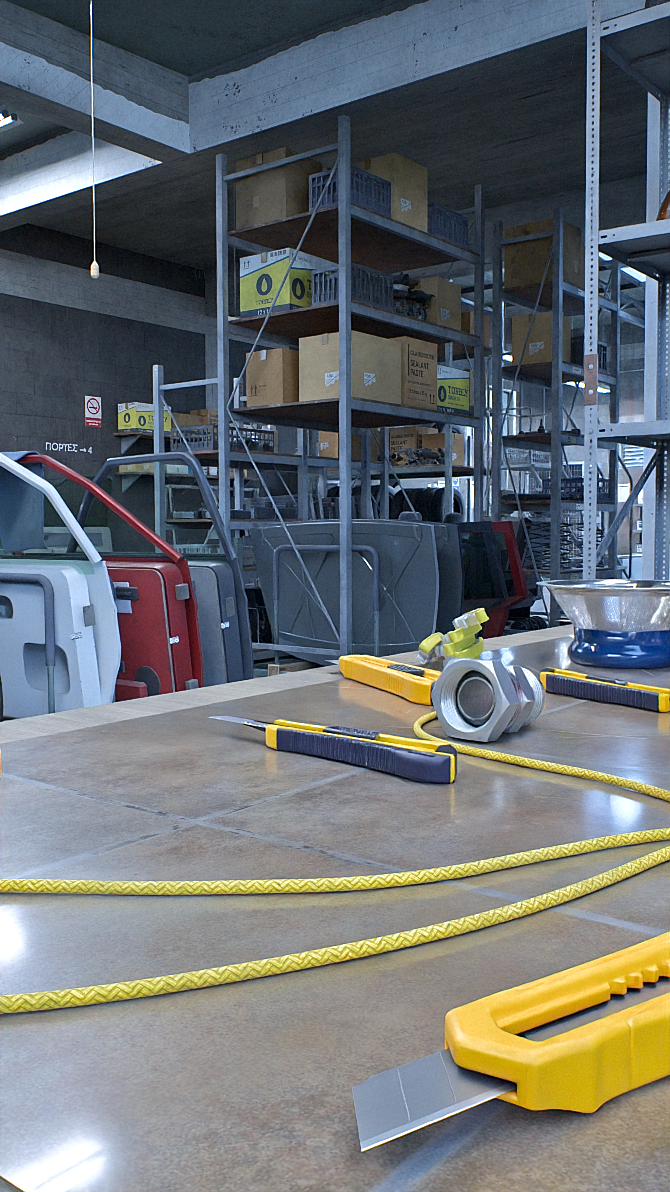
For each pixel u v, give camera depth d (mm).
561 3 4985
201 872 331
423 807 407
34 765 482
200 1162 178
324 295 5999
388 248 6689
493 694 532
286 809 405
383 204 6074
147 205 9213
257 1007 237
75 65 5862
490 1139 185
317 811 402
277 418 6788
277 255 6191
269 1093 201
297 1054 215
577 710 622
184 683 4268
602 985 221
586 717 599
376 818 392
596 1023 197
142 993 240
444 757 442
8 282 9582
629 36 3099
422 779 443
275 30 5930
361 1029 226
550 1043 190
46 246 9894
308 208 6270
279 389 6244
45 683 4362
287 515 7087
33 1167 177
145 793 430
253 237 6424
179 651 4241
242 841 364
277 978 252
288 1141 185
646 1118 191
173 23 5813
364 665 727
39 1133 187
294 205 6167
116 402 10641
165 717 605
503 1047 189
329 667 832
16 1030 226
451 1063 196
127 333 10719
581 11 4926
